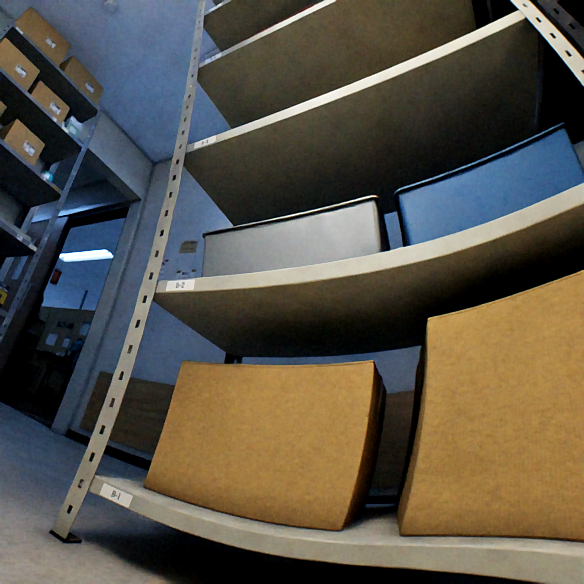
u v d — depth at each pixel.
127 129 3.237
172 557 0.335
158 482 0.410
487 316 0.181
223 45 1.309
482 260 0.227
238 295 0.512
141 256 2.725
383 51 0.715
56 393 5.600
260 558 0.306
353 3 0.682
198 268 2.223
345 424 0.277
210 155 0.806
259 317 0.549
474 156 0.438
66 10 2.563
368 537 0.123
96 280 6.444
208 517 0.276
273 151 0.715
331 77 0.853
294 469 0.284
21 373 3.329
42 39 2.398
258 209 0.870
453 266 0.261
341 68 0.818
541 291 0.120
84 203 3.944
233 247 0.647
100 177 3.953
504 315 0.159
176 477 0.398
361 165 0.624
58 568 0.257
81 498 0.401
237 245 0.643
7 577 0.209
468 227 0.285
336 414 0.297
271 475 0.301
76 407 2.105
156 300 0.650
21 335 3.262
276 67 0.921
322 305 0.441
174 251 2.495
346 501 0.194
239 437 0.381
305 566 0.231
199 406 0.469
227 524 0.247
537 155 0.197
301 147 0.672
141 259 2.702
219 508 0.312
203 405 0.465
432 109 0.451
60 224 3.937
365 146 0.589
